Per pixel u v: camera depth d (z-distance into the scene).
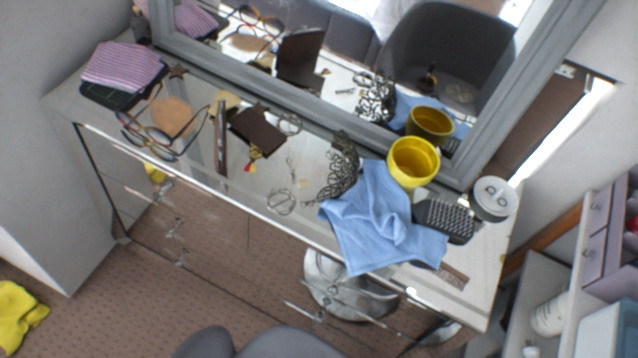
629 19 0.734
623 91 0.824
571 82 0.916
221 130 0.898
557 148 0.998
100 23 1.100
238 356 0.925
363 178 0.969
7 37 0.889
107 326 1.519
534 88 0.773
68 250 1.414
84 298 1.557
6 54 0.904
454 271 0.901
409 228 0.908
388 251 0.905
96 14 1.075
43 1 0.927
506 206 1.001
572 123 0.981
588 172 0.988
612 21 0.748
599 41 0.780
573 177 1.016
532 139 1.063
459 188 0.999
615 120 0.872
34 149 1.090
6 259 1.565
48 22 0.961
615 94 0.836
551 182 1.055
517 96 0.801
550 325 1.010
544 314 1.020
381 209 0.942
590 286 0.837
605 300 0.847
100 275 1.606
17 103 0.983
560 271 1.162
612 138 0.902
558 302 0.979
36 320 1.490
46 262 1.338
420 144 0.957
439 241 0.916
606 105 0.858
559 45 0.708
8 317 1.459
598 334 0.740
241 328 1.576
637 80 0.799
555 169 1.022
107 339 1.498
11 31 0.891
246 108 1.042
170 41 1.092
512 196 1.009
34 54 0.965
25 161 1.081
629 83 0.809
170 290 1.612
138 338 1.513
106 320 1.529
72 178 1.271
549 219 1.145
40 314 1.494
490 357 1.220
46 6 0.939
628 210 0.874
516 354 1.030
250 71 1.046
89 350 1.473
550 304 1.005
